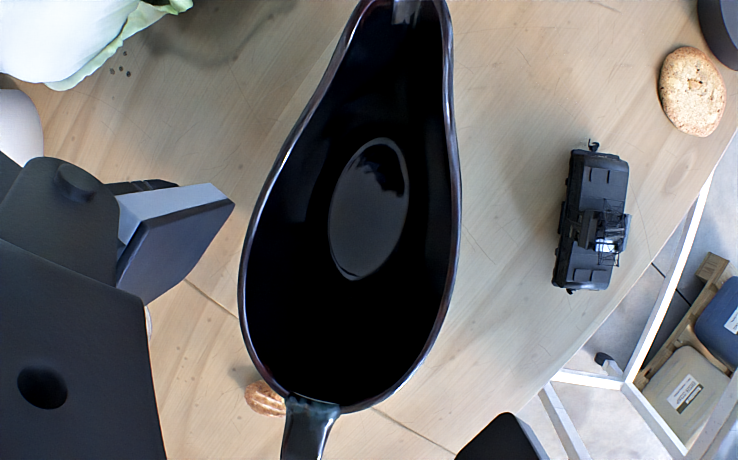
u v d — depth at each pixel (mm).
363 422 313
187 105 262
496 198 263
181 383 319
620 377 1053
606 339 1213
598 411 1283
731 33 190
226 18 246
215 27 248
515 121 250
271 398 292
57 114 269
